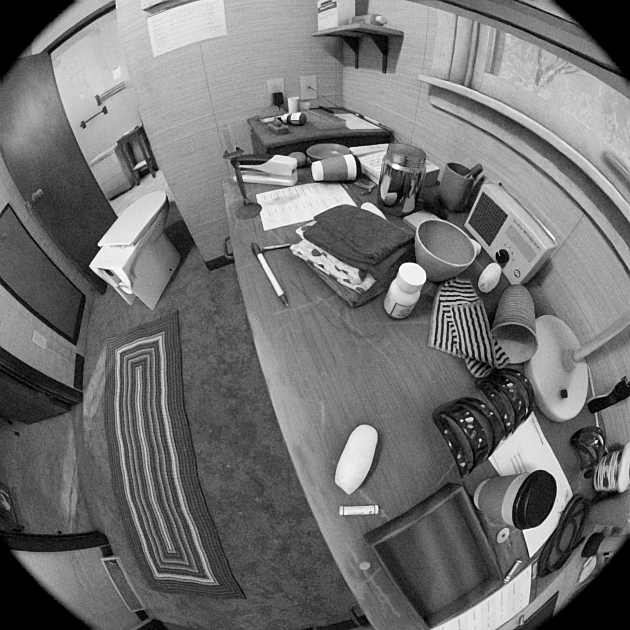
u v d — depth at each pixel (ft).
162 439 2.804
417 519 0.543
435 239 1.192
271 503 2.431
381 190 1.387
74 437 2.537
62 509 1.559
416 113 1.638
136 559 1.530
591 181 0.511
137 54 1.045
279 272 1.236
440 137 1.551
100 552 1.219
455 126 1.339
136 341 3.668
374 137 2.094
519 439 0.710
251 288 1.188
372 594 0.436
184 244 4.966
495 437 0.603
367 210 1.305
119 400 3.065
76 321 3.413
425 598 0.368
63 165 2.538
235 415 3.076
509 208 1.005
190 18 0.950
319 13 1.271
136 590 1.064
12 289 1.628
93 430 2.718
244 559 1.925
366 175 1.763
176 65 1.454
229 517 2.283
